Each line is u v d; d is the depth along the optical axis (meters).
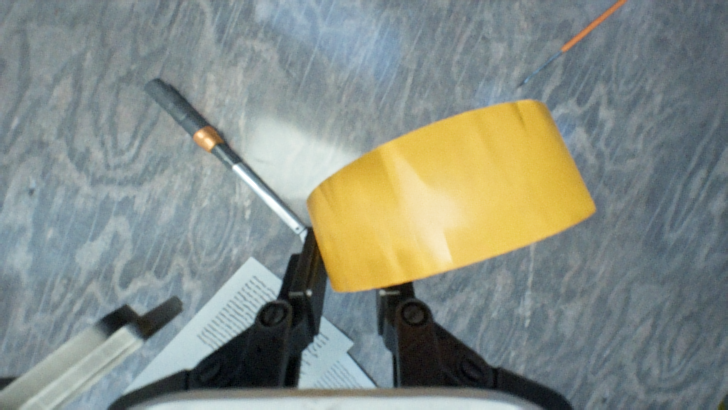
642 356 0.456
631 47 0.389
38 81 0.341
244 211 0.379
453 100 0.381
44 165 0.354
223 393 0.056
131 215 0.369
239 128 0.365
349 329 0.412
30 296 0.373
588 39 0.383
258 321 0.084
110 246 0.372
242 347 0.082
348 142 0.378
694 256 0.439
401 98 0.375
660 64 0.395
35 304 0.375
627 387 0.461
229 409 0.052
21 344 0.380
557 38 0.380
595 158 0.406
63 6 0.333
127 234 0.372
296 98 0.365
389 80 0.371
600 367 0.453
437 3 0.363
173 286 0.385
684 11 0.388
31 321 0.377
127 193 0.365
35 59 0.338
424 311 0.089
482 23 0.370
